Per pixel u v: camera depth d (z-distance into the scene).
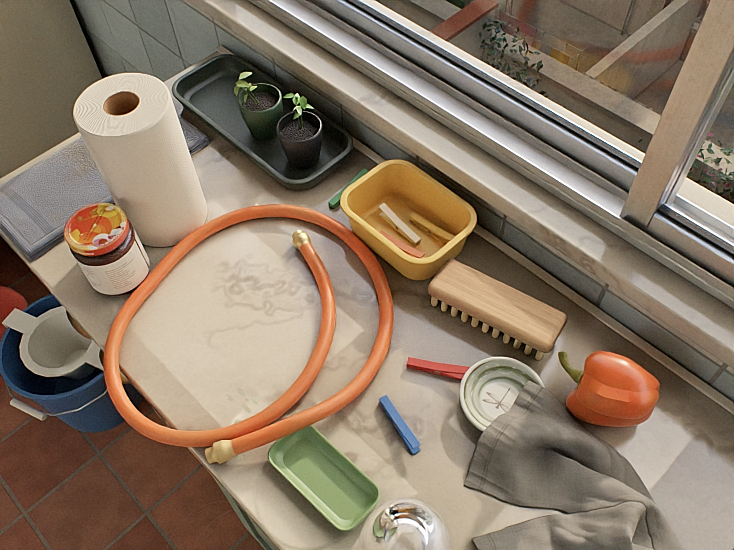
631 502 0.673
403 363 0.813
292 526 0.712
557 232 0.802
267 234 0.930
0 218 0.947
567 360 0.809
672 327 0.752
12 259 2.009
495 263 0.890
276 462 0.743
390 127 0.917
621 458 0.730
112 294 0.865
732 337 0.717
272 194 0.970
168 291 0.882
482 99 0.894
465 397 0.766
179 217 0.889
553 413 0.750
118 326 0.835
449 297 0.816
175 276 0.895
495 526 0.705
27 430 1.706
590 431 0.759
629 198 0.761
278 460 0.746
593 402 0.718
